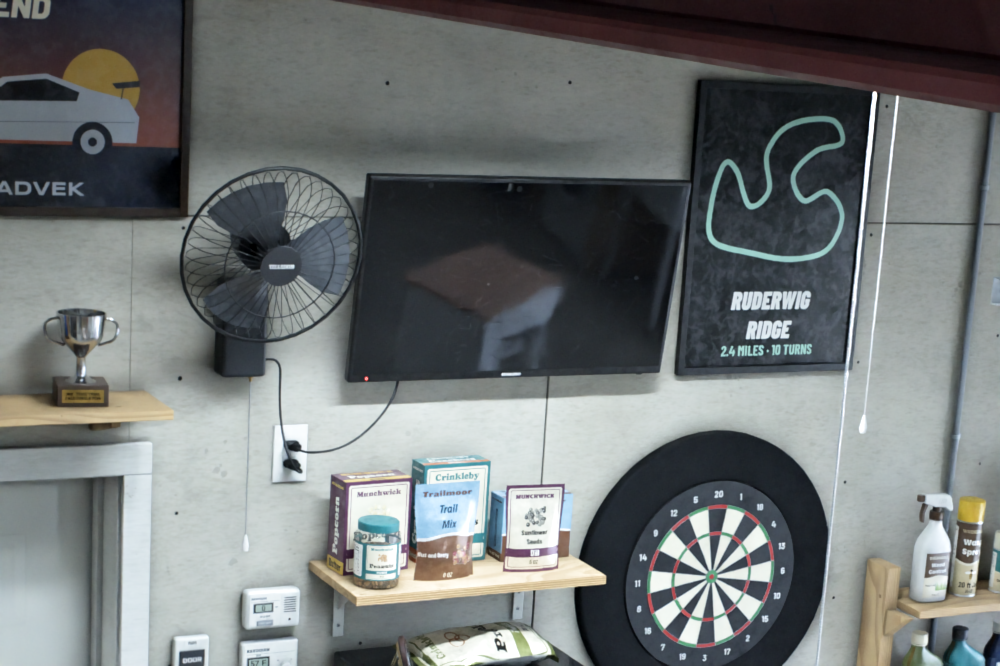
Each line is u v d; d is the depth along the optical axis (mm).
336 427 4417
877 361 5085
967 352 5192
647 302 4622
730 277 4804
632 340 4642
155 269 4139
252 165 4185
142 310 4147
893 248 5025
